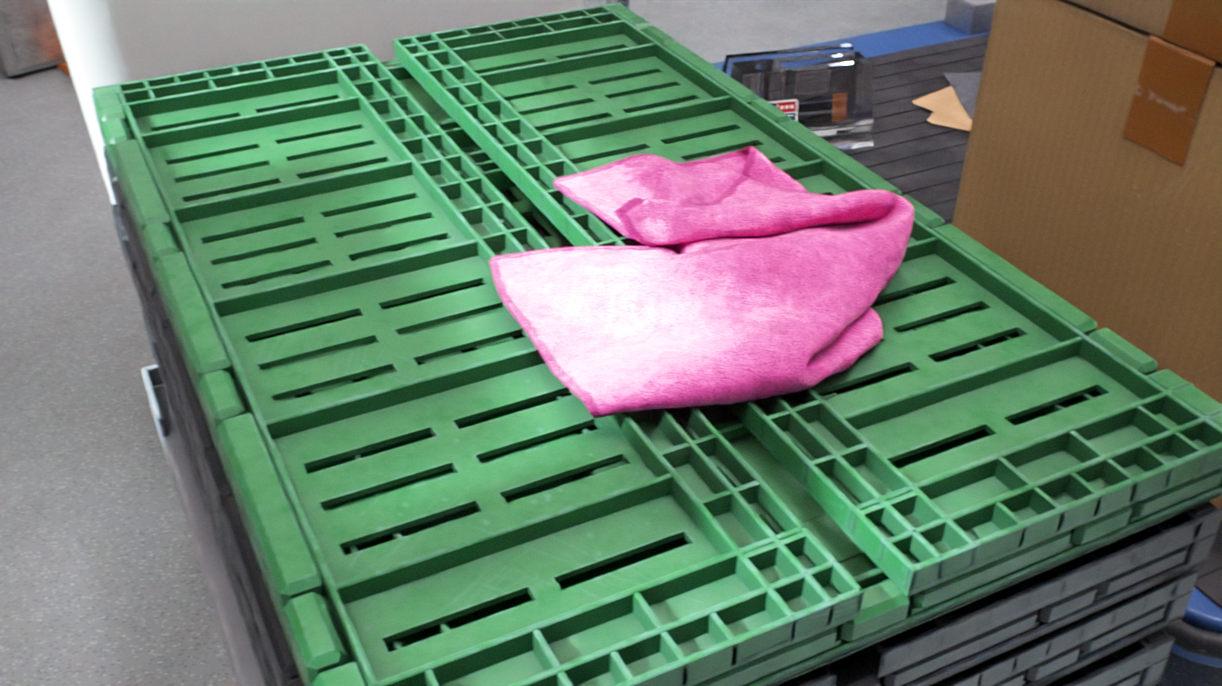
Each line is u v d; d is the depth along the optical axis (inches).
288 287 22.83
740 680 16.20
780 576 17.17
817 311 20.65
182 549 39.61
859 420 19.81
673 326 20.80
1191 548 20.49
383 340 21.93
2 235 56.46
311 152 28.33
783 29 79.92
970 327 22.47
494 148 28.00
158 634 36.62
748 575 16.84
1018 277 23.20
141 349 48.96
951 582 17.45
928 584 17.12
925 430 19.93
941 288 23.59
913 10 83.22
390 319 22.50
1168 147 28.77
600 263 22.67
